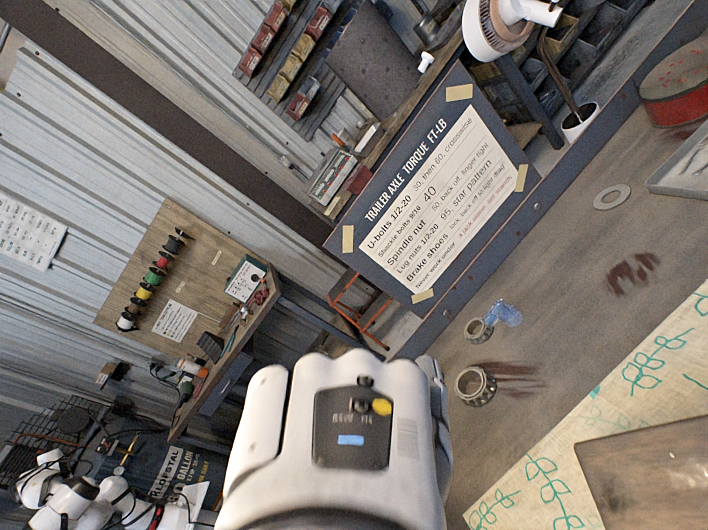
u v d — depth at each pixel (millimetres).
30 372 2207
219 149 1803
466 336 603
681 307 388
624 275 456
